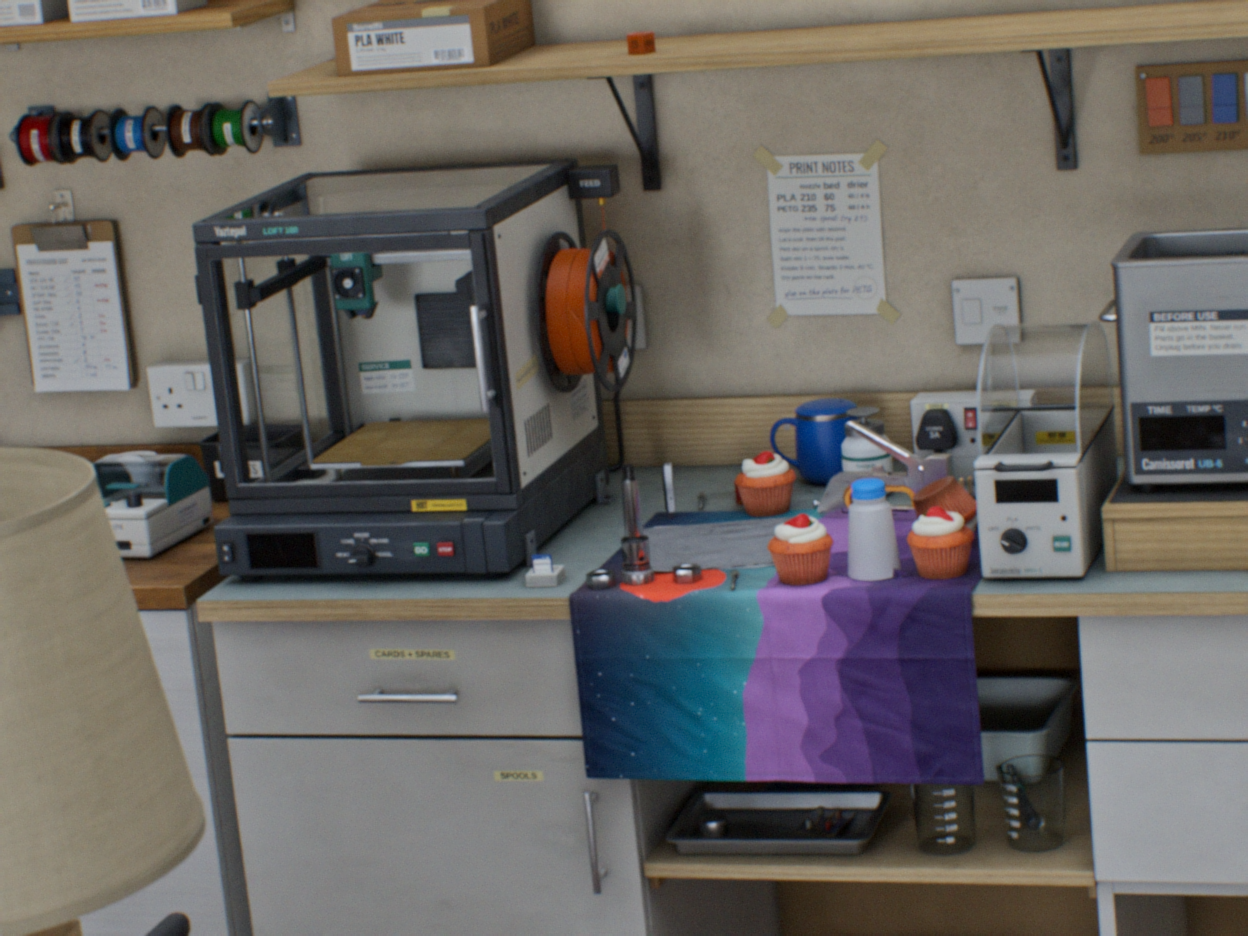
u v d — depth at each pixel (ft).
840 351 13.797
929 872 12.181
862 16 13.398
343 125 14.222
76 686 6.469
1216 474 11.761
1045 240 13.406
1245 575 11.619
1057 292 13.447
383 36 13.297
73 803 6.440
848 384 13.824
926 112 13.420
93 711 6.498
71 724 6.449
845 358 13.798
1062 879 12.026
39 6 13.890
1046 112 13.269
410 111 14.110
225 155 14.430
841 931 14.395
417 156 14.154
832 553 12.440
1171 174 13.179
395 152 14.180
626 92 13.791
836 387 13.844
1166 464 11.798
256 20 13.774
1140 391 11.768
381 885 12.876
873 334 13.734
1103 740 11.833
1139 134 13.148
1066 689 13.486
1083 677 11.769
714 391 14.016
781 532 12.030
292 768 12.862
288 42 14.200
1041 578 11.840
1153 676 11.688
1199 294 11.612
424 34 13.247
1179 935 13.642
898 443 13.751
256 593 12.727
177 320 14.711
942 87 13.373
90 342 14.788
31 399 15.044
